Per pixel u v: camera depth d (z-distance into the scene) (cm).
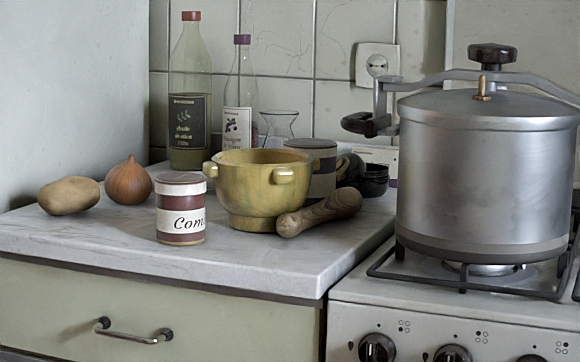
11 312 125.3
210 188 146.0
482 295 103.9
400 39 156.0
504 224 102.0
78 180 129.2
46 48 140.2
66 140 148.0
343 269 112.1
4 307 125.6
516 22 145.3
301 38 162.7
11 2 130.8
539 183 101.8
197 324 113.9
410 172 107.4
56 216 128.8
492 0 146.1
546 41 143.9
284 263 108.5
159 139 177.5
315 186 134.0
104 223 125.5
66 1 143.8
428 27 153.8
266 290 106.5
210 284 111.9
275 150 130.2
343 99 162.0
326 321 108.7
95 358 121.2
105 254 114.1
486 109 100.5
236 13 166.4
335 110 162.9
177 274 110.6
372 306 103.6
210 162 121.2
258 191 118.5
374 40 157.8
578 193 147.3
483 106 101.2
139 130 169.8
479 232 102.5
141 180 136.1
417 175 106.2
